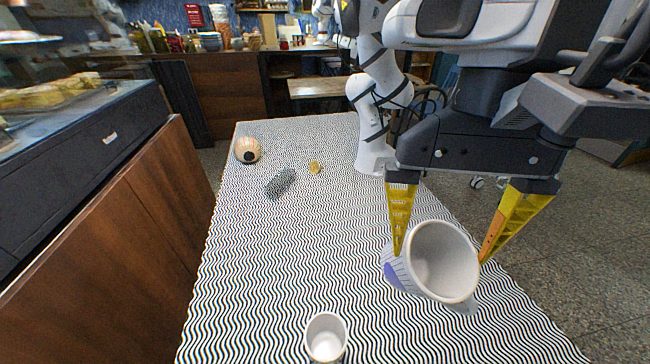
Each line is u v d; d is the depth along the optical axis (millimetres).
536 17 111
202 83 2457
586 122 90
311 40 3400
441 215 775
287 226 736
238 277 593
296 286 573
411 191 200
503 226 206
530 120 138
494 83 141
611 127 90
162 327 779
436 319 511
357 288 569
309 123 1433
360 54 686
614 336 1115
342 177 957
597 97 88
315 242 684
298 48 2596
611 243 1567
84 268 531
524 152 167
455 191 2030
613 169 2312
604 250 1520
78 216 551
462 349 465
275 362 448
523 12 110
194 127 2527
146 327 704
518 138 163
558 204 1889
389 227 732
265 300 545
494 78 140
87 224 553
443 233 260
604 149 2644
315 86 2124
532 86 110
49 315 447
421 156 176
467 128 163
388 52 662
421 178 2192
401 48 168
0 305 379
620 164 2290
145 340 693
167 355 786
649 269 1407
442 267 276
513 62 127
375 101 793
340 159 1076
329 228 729
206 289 567
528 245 1554
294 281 584
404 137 180
